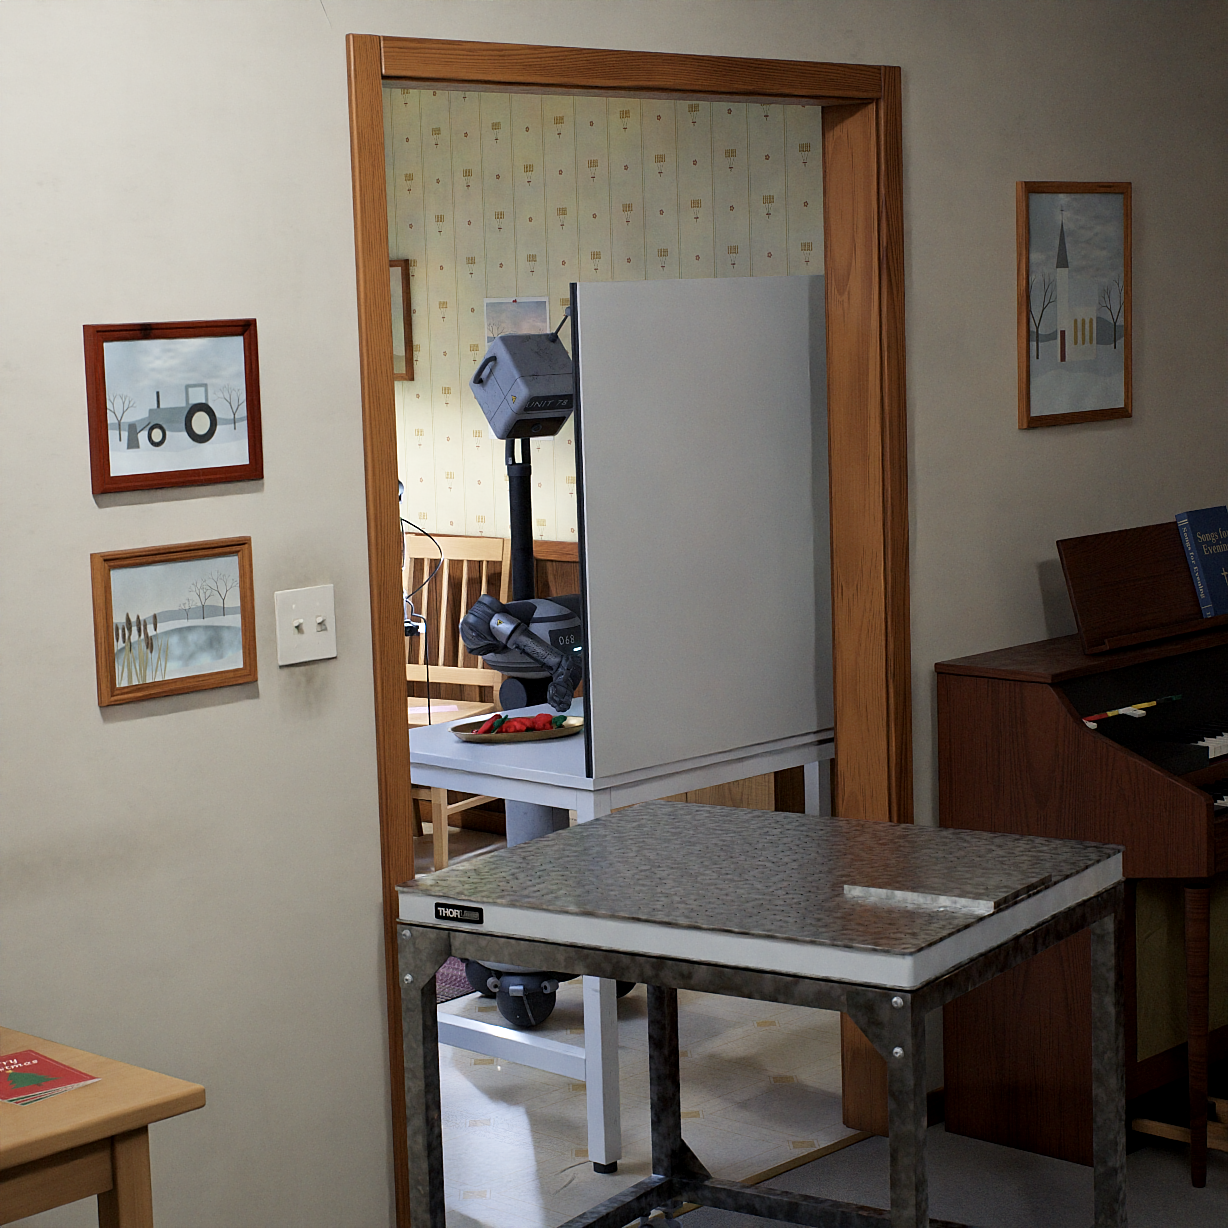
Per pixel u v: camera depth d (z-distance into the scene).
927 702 5.260
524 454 6.171
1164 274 5.790
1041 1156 5.143
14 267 3.661
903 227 5.081
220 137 3.903
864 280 5.079
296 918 4.104
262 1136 4.083
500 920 3.999
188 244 3.873
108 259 3.773
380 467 4.150
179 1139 3.966
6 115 3.637
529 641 5.752
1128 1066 5.042
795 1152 5.209
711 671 5.210
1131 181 5.672
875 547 5.133
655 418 5.049
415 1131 4.145
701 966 3.810
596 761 4.995
